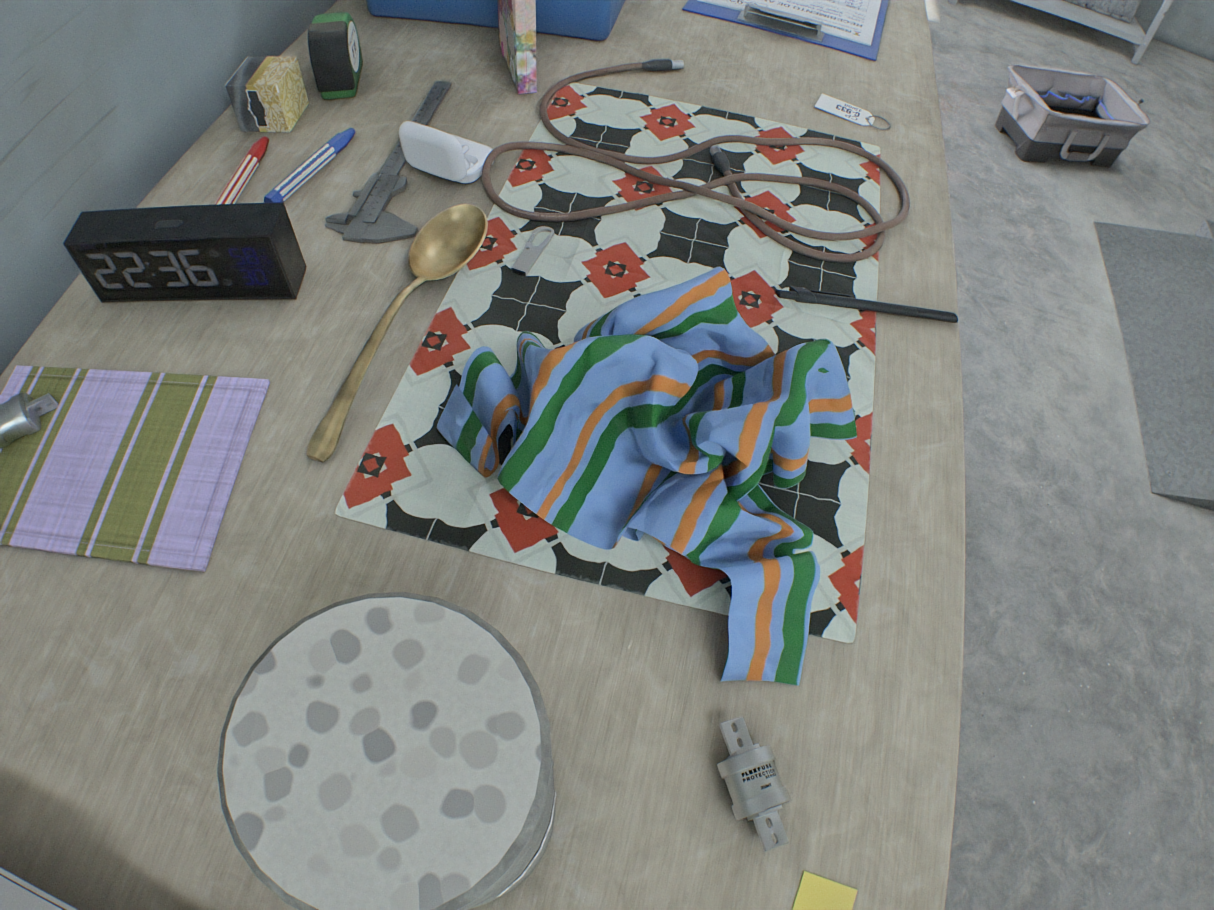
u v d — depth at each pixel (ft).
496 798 0.646
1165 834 3.682
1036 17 9.211
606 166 2.034
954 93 7.705
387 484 1.476
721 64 2.379
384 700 0.687
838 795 1.197
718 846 1.150
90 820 1.103
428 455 1.516
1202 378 5.406
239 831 0.614
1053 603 4.480
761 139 2.100
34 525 1.375
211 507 1.420
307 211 1.902
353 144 2.063
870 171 2.098
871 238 1.934
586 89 2.247
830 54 2.473
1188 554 4.701
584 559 1.410
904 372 1.693
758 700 1.282
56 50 1.557
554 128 2.088
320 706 0.680
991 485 4.939
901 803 1.190
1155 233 6.409
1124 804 3.789
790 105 2.266
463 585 1.374
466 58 2.334
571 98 2.216
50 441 1.482
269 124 2.069
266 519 1.425
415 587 1.367
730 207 1.967
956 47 8.353
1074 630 4.383
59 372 1.582
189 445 1.493
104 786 1.136
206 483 1.448
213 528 1.397
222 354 1.638
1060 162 7.154
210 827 1.119
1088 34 9.139
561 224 1.898
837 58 2.461
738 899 1.106
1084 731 4.033
